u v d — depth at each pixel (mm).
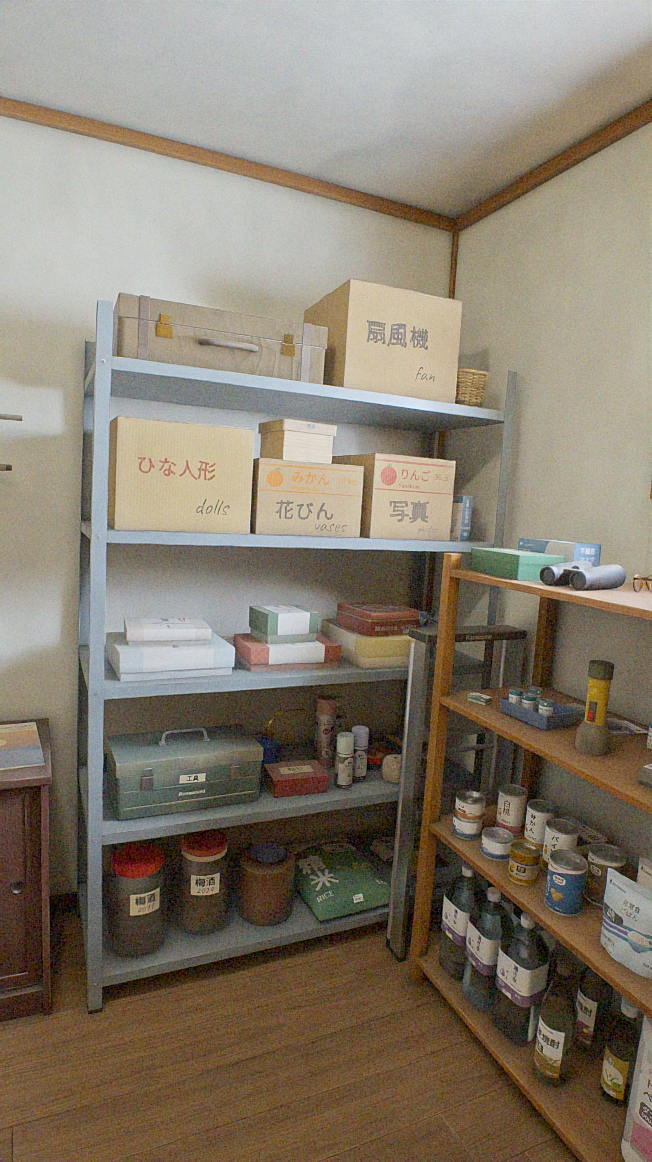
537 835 1738
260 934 1980
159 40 1542
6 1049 1608
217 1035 1709
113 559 2117
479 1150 1418
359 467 1910
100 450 1583
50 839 2142
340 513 1906
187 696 2280
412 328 1939
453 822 1828
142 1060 1611
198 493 1726
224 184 2110
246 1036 1712
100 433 1578
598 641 1851
